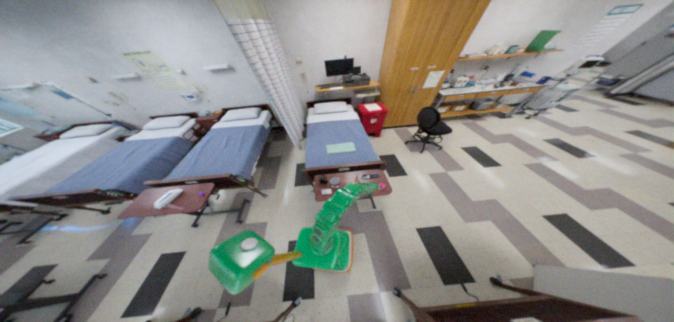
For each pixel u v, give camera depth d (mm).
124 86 2426
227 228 1873
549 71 2865
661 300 788
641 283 870
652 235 1509
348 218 1858
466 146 2670
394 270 1449
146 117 2974
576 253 1446
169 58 2146
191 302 1381
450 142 2781
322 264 925
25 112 2662
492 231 1638
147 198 1428
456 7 1584
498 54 2382
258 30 1486
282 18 1881
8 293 1533
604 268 1353
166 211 1307
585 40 2426
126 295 1453
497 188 2017
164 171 2169
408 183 2177
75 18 1727
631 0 2029
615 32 2363
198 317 1305
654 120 2832
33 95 2424
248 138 2197
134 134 2628
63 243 1880
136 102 2682
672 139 2445
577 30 2291
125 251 1756
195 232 1864
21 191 1898
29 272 1663
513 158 2386
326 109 2646
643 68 3190
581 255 1432
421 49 1910
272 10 1811
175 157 2341
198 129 2884
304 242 1024
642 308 817
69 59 2055
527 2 1953
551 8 2029
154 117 2859
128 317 1336
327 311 1276
